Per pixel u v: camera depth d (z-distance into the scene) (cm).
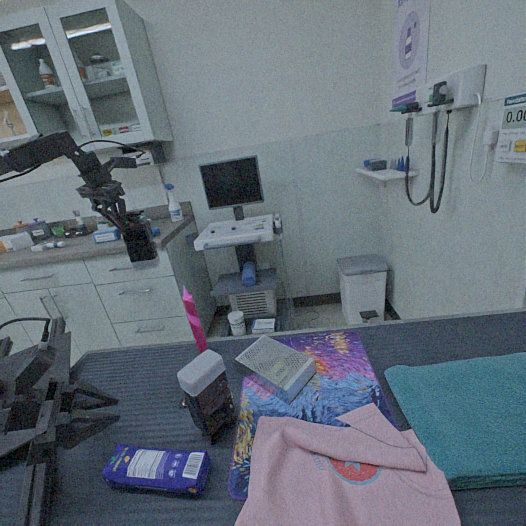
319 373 56.2
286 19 153.1
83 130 150.6
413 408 43.5
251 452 42.6
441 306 125.4
